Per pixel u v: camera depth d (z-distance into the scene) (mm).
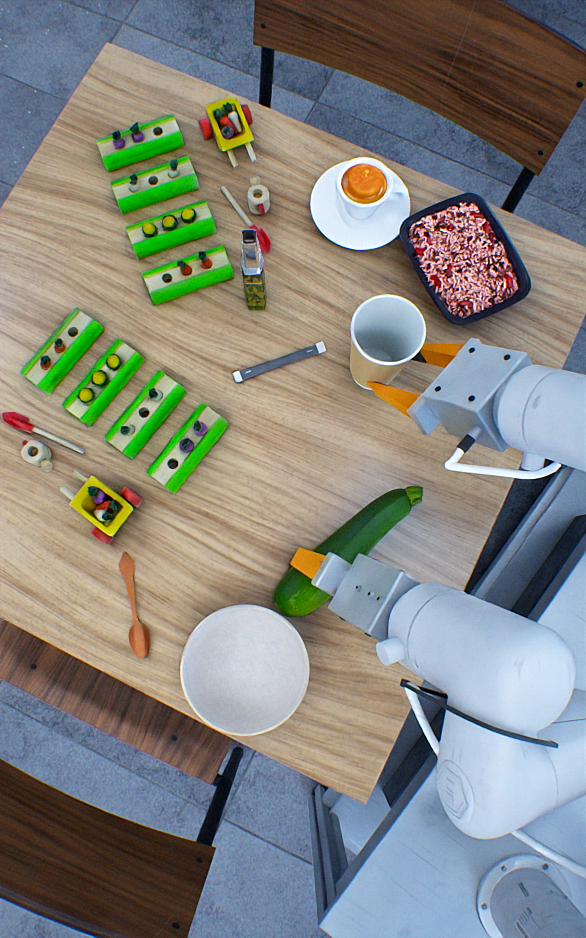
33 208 849
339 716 750
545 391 553
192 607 769
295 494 789
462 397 621
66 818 799
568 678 458
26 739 1460
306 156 858
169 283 812
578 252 836
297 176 854
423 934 888
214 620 721
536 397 557
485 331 820
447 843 907
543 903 792
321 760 742
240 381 811
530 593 1311
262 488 790
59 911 650
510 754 447
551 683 452
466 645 473
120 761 1452
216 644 743
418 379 810
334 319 823
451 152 1679
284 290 829
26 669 1051
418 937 888
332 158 857
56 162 859
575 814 912
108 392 792
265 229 842
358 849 1293
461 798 461
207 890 1409
